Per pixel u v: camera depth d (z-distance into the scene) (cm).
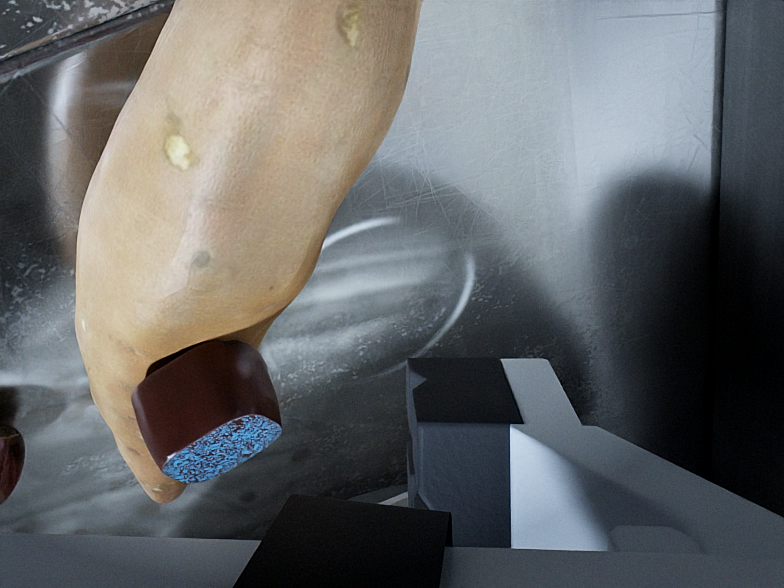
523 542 8.2
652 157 30.1
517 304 31.6
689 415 39.0
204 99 18.3
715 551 6.2
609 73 27.6
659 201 31.3
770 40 26.2
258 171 18.5
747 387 35.2
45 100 22.1
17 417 26.8
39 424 27.2
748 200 30.3
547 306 32.2
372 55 18.2
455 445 8.4
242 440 20.5
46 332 25.6
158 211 19.0
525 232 29.9
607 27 26.7
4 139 22.2
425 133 26.4
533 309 32.0
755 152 28.9
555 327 32.9
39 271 24.5
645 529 6.5
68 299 25.2
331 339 29.4
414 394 8.9
